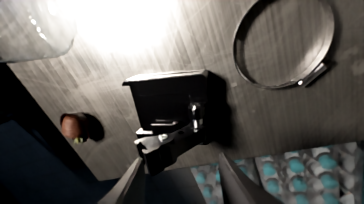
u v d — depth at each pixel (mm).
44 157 1846
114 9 175
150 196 1680
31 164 2003
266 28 149
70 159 1731
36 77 250
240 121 199
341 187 537
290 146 198
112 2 172
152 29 175
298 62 156
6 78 1391
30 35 217
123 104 233
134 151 273
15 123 1674
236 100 188
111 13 178
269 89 174
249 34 155
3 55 246
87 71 221
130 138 261
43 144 1726
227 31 158
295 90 168
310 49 149
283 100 175
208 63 177
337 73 152
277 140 199
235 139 213
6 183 2491
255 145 210
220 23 157
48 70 238
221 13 153
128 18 176
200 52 174
